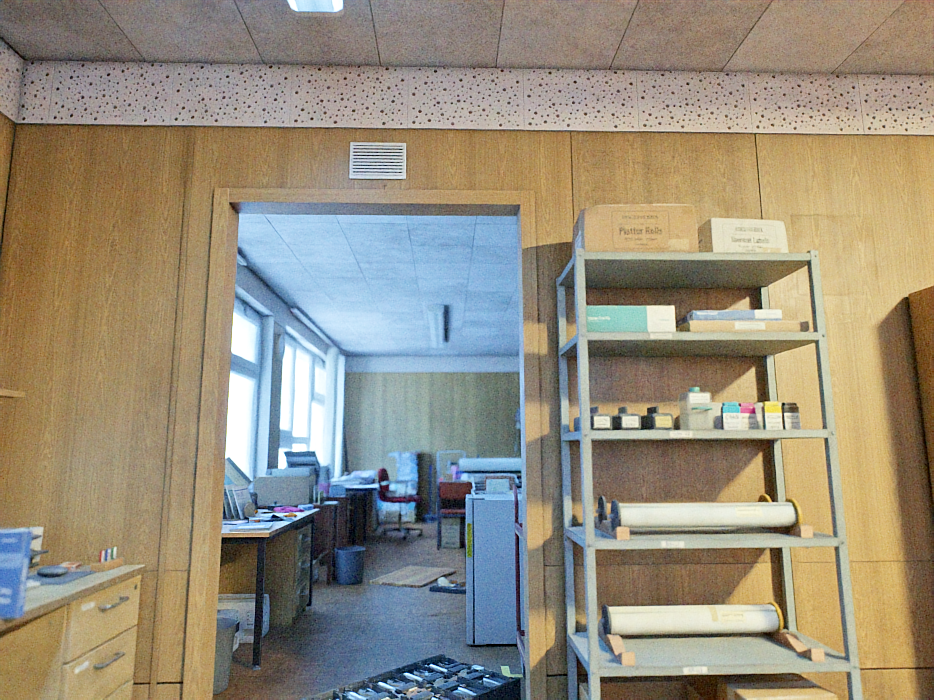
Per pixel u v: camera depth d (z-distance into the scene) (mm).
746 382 2622
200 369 2545
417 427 10958
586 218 2333
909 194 2787
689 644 2255
